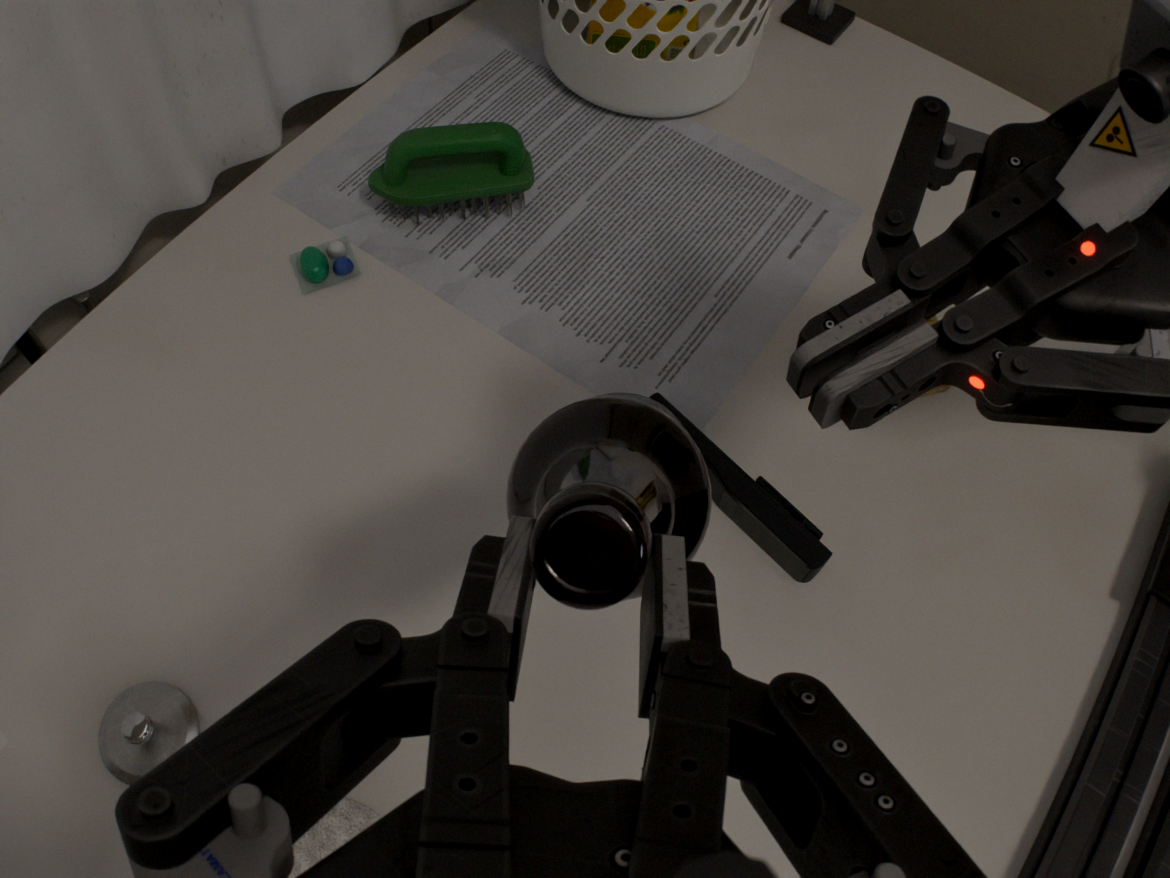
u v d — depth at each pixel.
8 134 0.568
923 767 0.542
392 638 0.160
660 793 0.129
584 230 0.750
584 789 0.137
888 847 0.128
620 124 0.816
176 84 0.676
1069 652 0.579
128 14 0.590
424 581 0.598
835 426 0.663
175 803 0.123
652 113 0.801
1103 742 0.510
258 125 0.760
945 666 0.574
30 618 0.575
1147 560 0.613
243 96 0.729
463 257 0.734
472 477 0.637
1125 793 0.492
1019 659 0.576
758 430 0.660
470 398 0.668
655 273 0.729
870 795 0.137
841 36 0.896
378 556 0.606
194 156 0.726
